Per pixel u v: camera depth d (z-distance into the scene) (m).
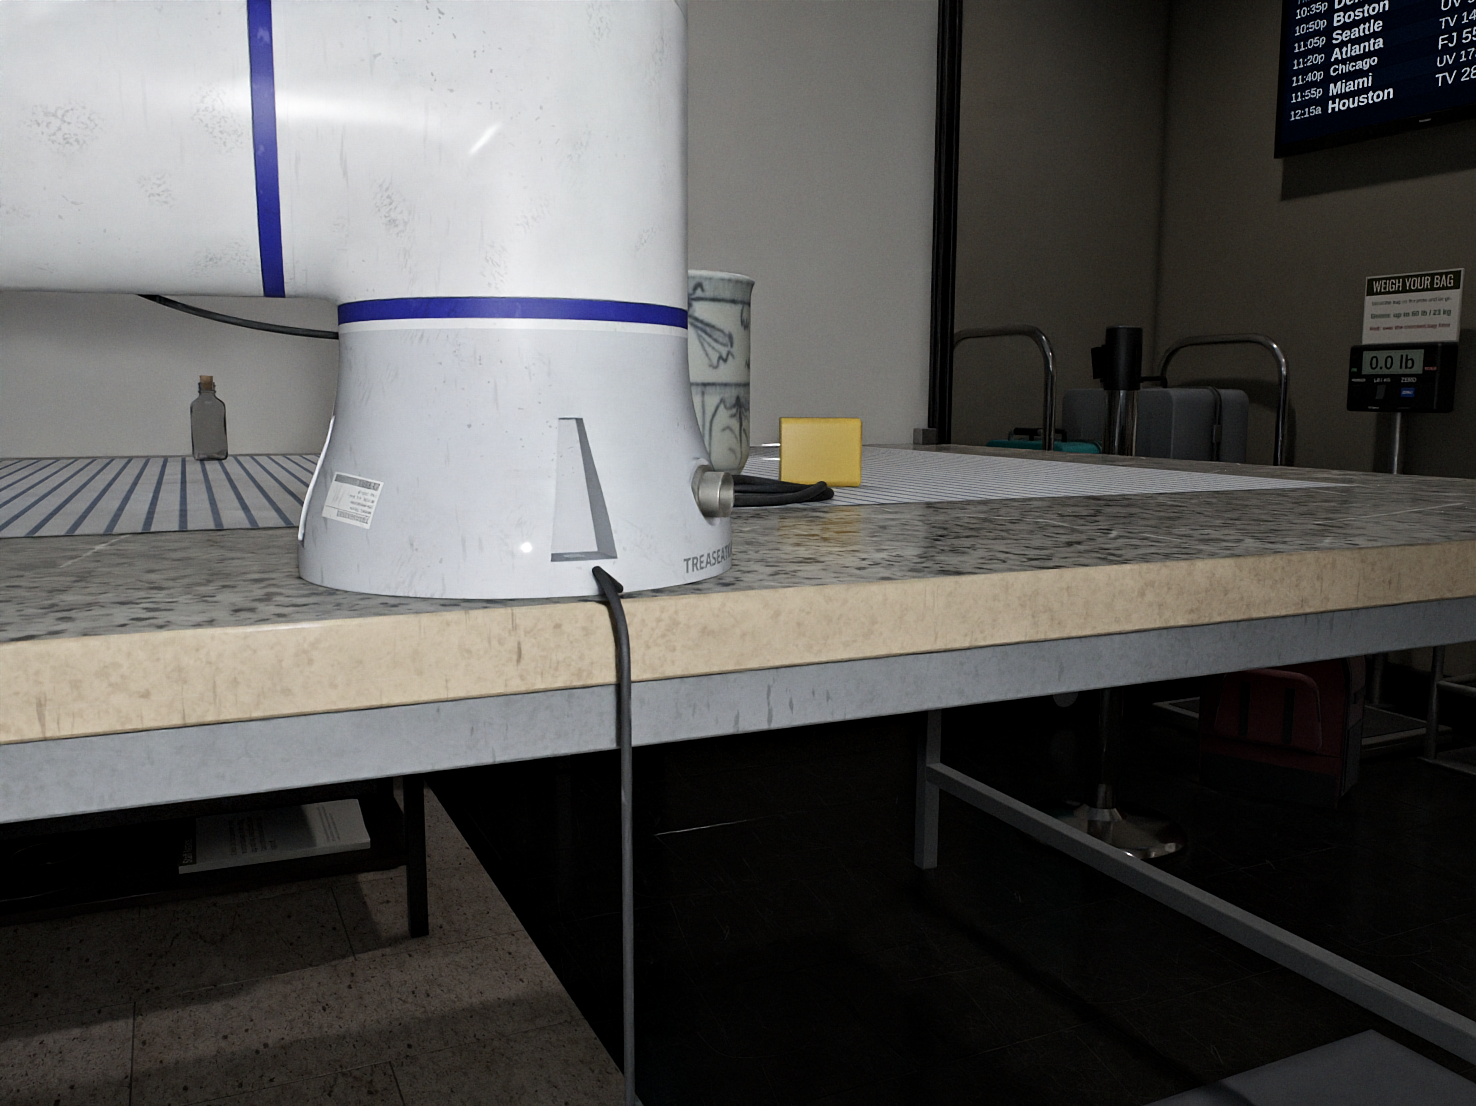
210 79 0.426
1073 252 3.763
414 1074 1.509
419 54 0.449
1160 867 2.189
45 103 0.412
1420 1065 1.514
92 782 0.409
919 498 0.936
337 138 0.447
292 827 1.945
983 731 3.081
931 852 2.125
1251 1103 1.433
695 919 1.965
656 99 0.498
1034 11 3.588
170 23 0.420
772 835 2.344
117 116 0.421
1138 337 2.200
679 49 0.515
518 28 0.460
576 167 0.474
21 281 0.466
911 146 1.972
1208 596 0.602
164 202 0.442
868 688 0.536
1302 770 2.524
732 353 0.972
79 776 0.407
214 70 0.426
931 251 2.014
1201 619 0.602
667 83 0.505
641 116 0.491
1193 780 2.688
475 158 0.465
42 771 0.402
